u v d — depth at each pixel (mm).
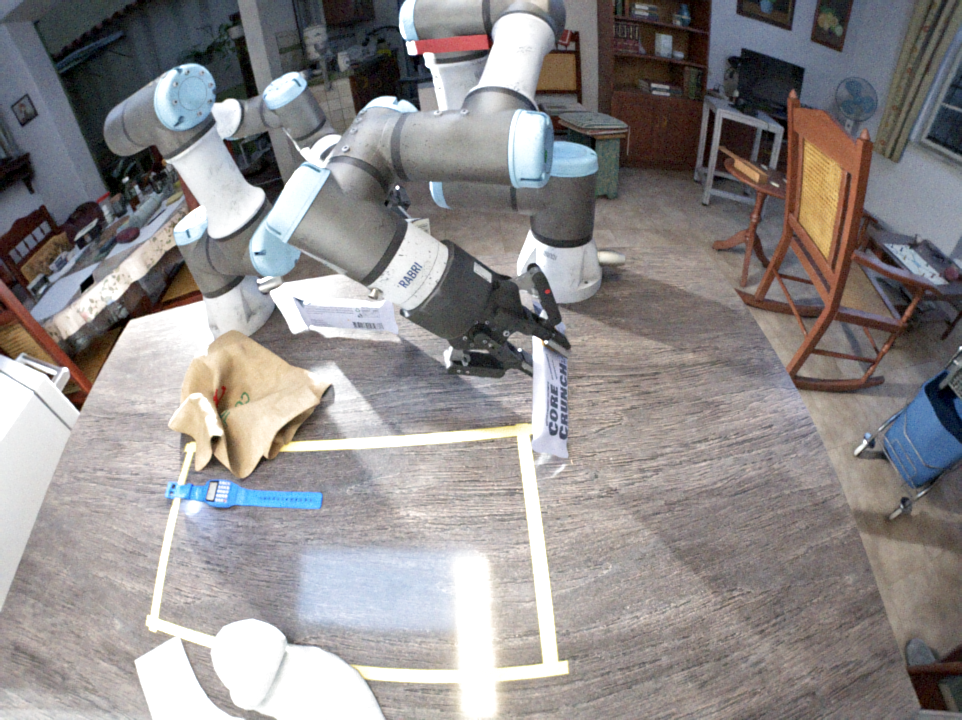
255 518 392
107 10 2609
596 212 2310
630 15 1948
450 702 261
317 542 374
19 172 1327
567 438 438
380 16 4142
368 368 530
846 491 994
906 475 832
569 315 566
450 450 441
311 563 358
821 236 1039
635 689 250
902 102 1496
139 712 211
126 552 346
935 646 520
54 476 418
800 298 1701
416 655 294
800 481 354
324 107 2857
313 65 2928
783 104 2234
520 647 295
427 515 391
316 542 374
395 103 315
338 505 403
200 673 259
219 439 423
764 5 1756
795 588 275
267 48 2162
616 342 526
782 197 1347
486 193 512
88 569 319
